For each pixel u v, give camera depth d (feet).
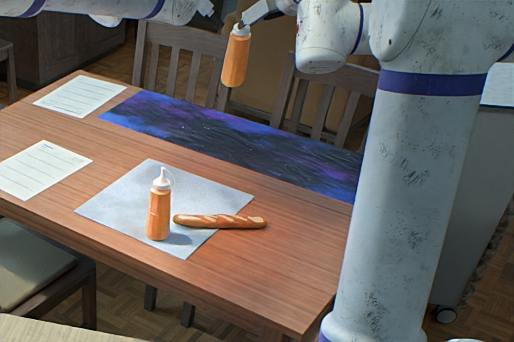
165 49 15.373
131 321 8.541
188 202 6.050
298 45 4.598
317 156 6.627
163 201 5.352
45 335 5.113
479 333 8.221
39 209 6.048
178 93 13.590
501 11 2.661
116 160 6.674
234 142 6.884
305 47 4.528
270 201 6.050
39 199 6.173
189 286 5.244
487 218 7.323
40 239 7.224
